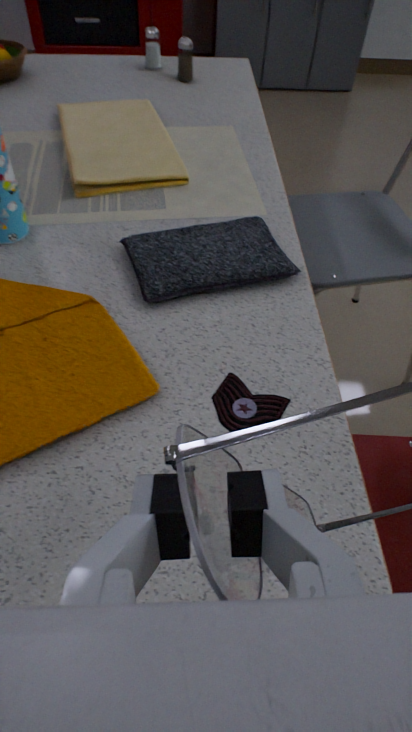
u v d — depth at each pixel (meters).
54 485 0.422
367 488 0.730
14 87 1.031
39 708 0.067
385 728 0.063
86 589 0.093
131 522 0.111
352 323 1.635
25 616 0.081
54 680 0.071
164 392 0.493
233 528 0.116
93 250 0.649
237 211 0.723
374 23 3.078
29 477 0.426
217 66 1.152
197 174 0.794
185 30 3.095
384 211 1.255
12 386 0.475
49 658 0.074
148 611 0.081
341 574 0.094
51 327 0.536
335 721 0.064
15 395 0.466
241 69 1.143
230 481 0.123
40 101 0.983
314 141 2.563
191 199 0.742
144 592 0.366
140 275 0.590
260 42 2.826
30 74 1.086
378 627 0.076
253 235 0.635
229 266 0.590
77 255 0.641
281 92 3.021
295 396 0.495
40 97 0.997
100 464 0.437
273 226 0.699
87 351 0.512
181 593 0.366
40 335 0.524
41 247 0.651
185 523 0.115
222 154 0.845
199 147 0.860
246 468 0.438
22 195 0.737
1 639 0.077
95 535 0.394
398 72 3.312
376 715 0.064
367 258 1.116
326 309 1.678
